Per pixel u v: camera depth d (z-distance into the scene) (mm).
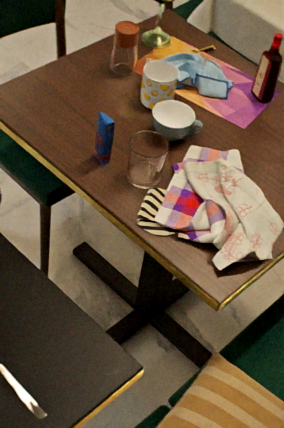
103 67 1770
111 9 3337
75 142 1573
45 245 2022
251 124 1693
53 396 1159
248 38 2094
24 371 1183
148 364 2090
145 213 1440
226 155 1590
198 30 1935
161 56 1830
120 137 1603
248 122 1695
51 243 2349
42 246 2026
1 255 1338
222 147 1625
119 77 1751
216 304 1335
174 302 2226
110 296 2236
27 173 1882
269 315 1675
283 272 2393
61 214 2440
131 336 2147
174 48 1862
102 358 1218
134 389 2030
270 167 1600
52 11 2094
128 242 2394
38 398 1153
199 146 1617
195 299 2271
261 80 1714
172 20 1952
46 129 1590
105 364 1211
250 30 2075
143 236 1414
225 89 1736
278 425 1375
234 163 1565
